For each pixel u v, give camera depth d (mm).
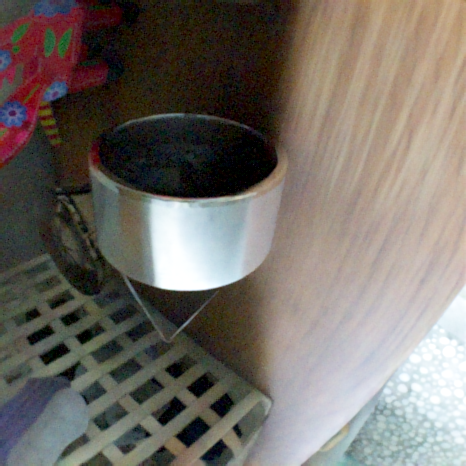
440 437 1228
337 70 144
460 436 1169
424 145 136
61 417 65
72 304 288
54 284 366
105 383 240
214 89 185
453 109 123
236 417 247
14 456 50
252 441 281
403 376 1227
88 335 392
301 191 179
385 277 170
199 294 265
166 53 194
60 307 281
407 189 148
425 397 1202
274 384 258
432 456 1296
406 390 1244
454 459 1227
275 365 247
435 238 148
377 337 187
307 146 168
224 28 166
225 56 173
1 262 340
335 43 139
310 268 195
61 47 172
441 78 121
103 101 246
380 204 158
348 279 183
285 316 221
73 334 265
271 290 219
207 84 186
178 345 288
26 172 320
